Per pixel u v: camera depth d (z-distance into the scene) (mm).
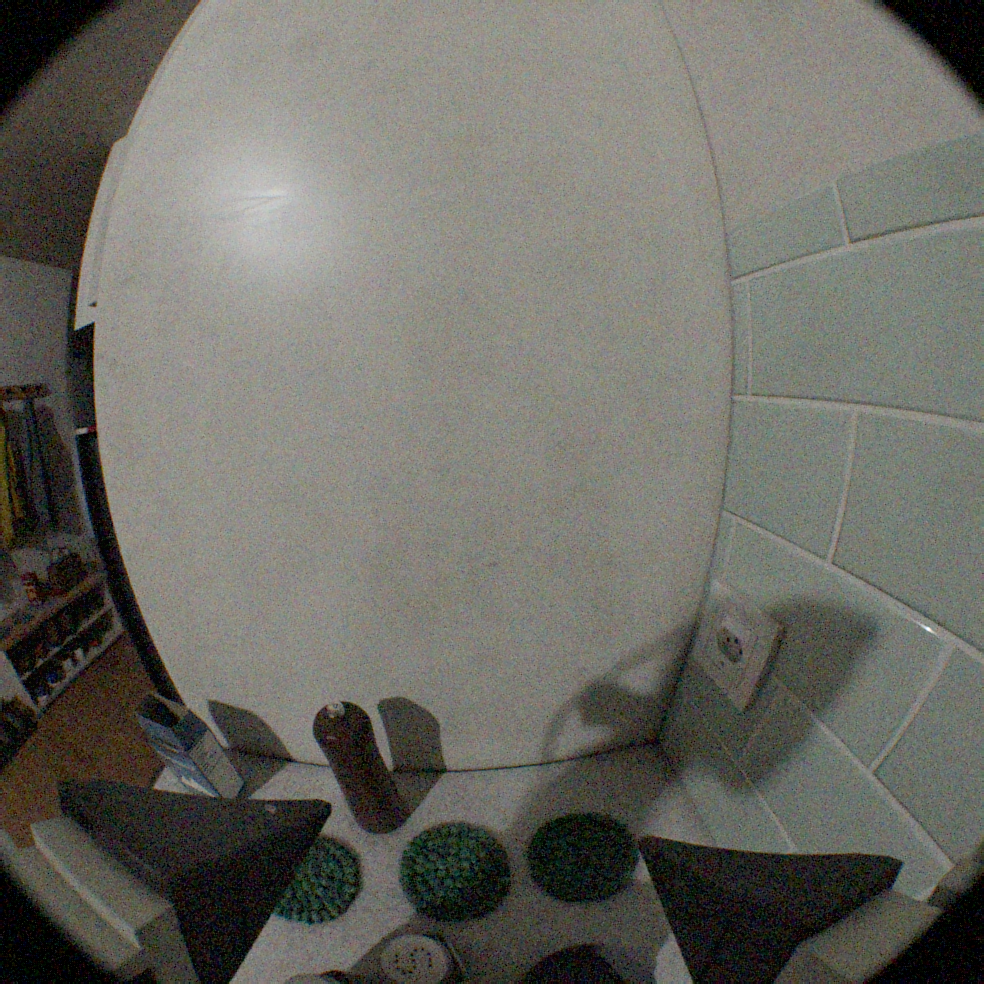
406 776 317
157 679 282
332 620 273
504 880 195
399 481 251
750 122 145
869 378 128
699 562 296
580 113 189
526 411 248
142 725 191
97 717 829
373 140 183
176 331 201
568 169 204
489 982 100
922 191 52
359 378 231
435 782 312
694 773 268
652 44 160
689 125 193
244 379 220
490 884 191
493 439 251
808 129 102
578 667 310
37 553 978
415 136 186
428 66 164
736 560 259
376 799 230
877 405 126
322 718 222
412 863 209
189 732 208
